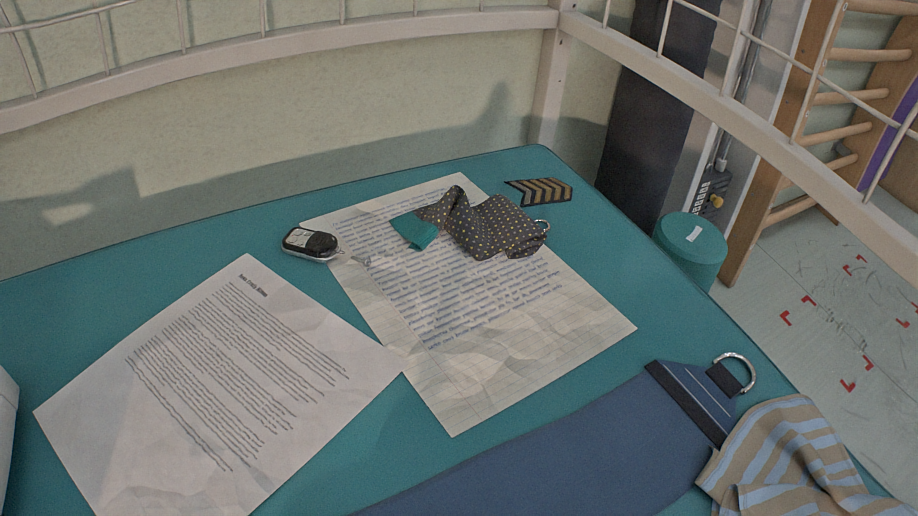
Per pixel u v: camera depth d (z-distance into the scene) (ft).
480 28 2.322
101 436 1.156
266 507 1.101
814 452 1.166
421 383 1.405
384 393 1.376
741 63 3.159
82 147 1.872
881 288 4.953
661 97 2.626
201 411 1.269
